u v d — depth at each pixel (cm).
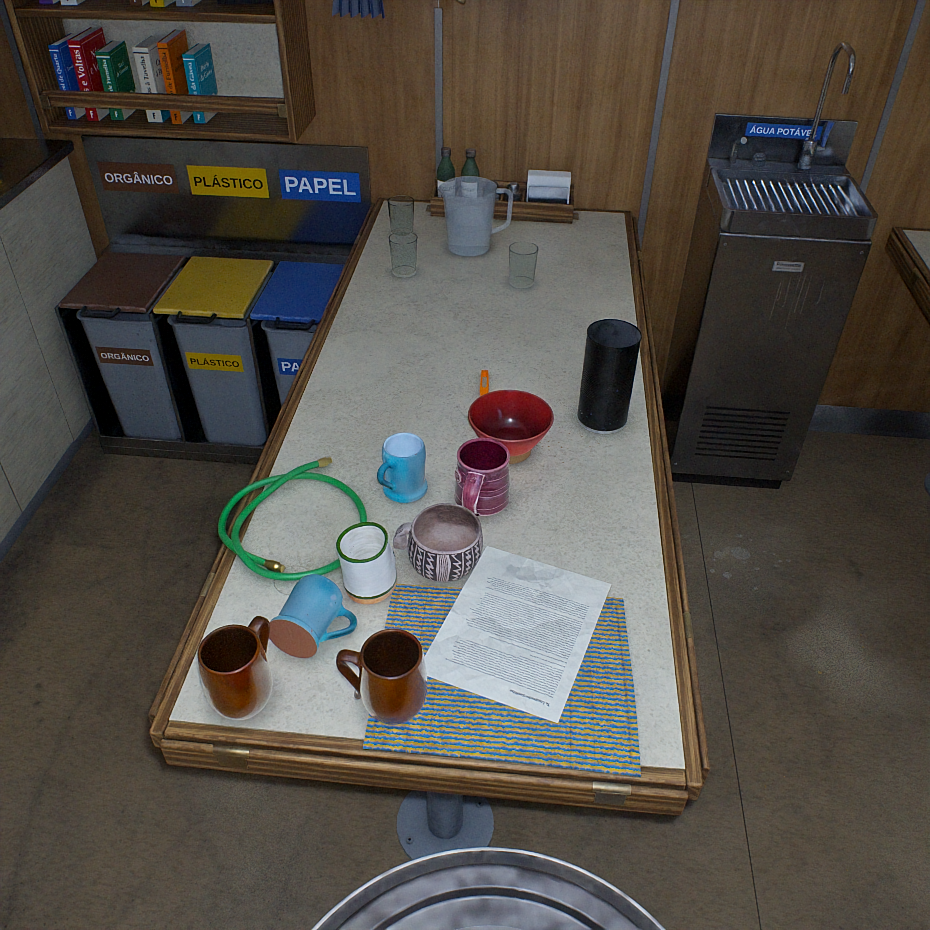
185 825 180.6
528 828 181.3
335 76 229.9
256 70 230.0
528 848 177.9
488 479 142.1
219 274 251.5
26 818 181.0
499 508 147.1
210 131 221.4
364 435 164.3
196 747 113.6
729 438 251.0
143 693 205.8
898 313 258.8
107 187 255.9
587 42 218.2
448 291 207.9
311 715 116.9
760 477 259.5
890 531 251.9
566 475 156.1
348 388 176.2
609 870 174.6
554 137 234.8
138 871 172.9
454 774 111.2
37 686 206.7
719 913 168.1
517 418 162.3
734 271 216.6
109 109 226.1
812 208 217.8
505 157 239.8
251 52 227.1
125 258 258.8
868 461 276.7
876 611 228.3
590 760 111.7
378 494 151.5
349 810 183.9
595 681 121.2
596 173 240.3
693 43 215.8
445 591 133.8
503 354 186.7
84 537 245.8
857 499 262.6
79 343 252.7
